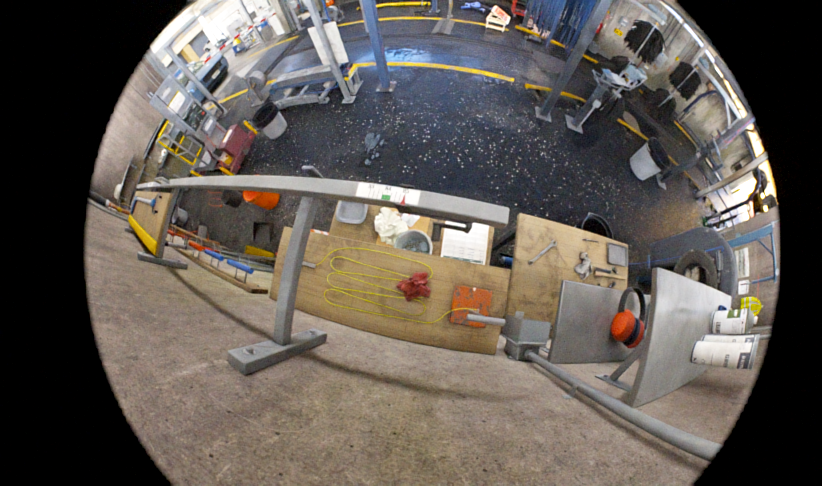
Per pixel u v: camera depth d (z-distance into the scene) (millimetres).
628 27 1419
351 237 1067
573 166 2112
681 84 1126
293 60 2616
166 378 66
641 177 2058
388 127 2184
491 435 198
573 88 2395
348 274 647
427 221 1076
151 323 106
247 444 81
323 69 1985
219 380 136
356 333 574
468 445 177
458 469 134
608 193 2062
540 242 1060
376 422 197
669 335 214
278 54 2757
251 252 1892
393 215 1060
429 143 2139
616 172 2121
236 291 538
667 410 137
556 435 184
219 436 66
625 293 537
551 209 2016
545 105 2057
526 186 2056
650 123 2398
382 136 2162
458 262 652
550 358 543
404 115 2214
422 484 110
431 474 125
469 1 3112
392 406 244
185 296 273
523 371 468
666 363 204
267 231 1988
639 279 1831
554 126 2213
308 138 2188
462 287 618
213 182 306
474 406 277
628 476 58
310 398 202
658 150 1709
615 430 156
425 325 622
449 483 114
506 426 219
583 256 1012
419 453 155
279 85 2091
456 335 616
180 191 1993
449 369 438
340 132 2187
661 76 2025
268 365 229
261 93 2459
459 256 1046
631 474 58
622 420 174
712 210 2114
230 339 243
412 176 2071
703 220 2029
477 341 613
